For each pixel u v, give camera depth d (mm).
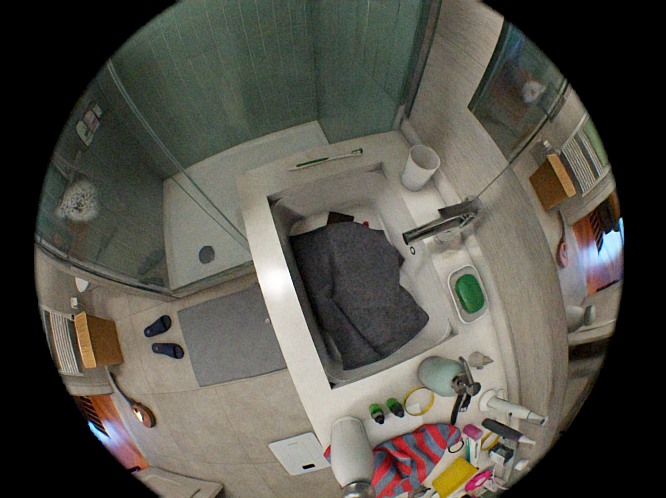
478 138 358
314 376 449
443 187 526
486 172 378
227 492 919
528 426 297
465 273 494
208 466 1001
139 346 1236
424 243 522
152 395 1140
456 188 497
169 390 1166
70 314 864
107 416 972
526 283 349
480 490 287
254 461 1051
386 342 610
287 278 502
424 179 494
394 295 618
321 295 634
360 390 440
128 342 1238
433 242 521
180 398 1156
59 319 668
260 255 515
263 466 1041
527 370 354
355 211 720
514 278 384
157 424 1069
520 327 382
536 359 324
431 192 554
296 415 1160
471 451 359
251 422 1139
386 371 449
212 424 1119
